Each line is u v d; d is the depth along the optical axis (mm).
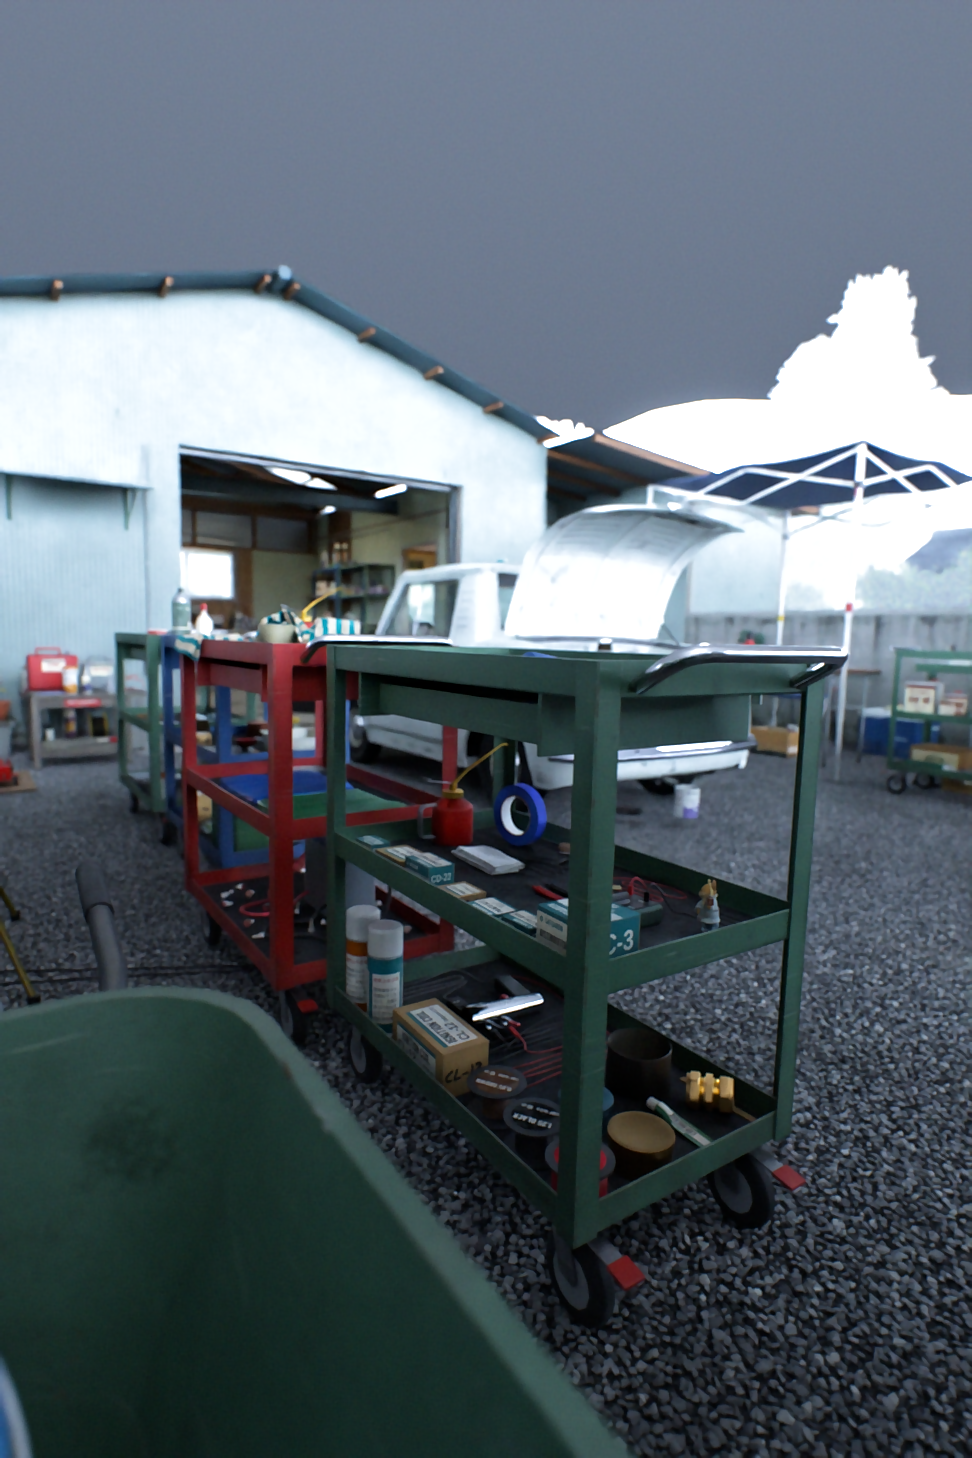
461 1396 314
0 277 5129
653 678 876
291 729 1576
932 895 2840
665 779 3699
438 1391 323
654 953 982
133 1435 479
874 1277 1123
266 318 6371
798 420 33100
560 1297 1045
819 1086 1595
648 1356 986
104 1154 557
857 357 30132
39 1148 545
